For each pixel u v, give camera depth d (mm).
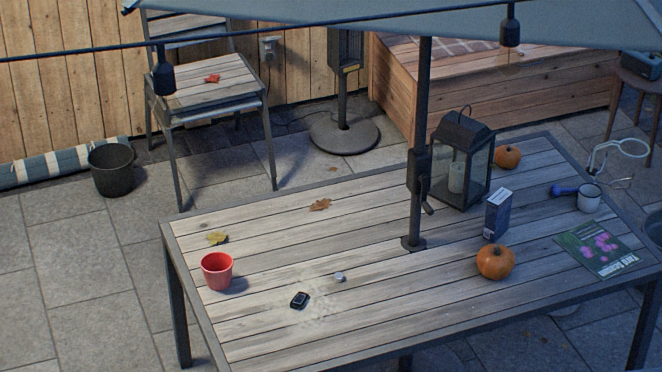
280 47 5463
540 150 4154
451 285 3537
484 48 5340
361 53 5199
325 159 5363
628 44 2057
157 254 4783
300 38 5476
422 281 3552
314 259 3639
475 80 5267
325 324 3391
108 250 4802
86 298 4549
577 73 5493
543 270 3596
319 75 5658
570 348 4320
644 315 3758
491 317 3415
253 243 3704
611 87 5646
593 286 3530
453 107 5327
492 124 5482
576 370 4222
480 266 3541
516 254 3661
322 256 3655
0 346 4308
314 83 5677
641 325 3791
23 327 4400
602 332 4392
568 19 2109
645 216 4527
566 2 2135
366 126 5527
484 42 5389
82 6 4916
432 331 3366
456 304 3464
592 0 2131
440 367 4156
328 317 3416
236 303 3466
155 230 4917
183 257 3651
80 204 5069
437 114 5306
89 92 5202
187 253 3660
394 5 2161
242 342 3325
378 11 2154
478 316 3419
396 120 5505
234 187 5178
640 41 2058
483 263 3527
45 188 5168
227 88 4881
